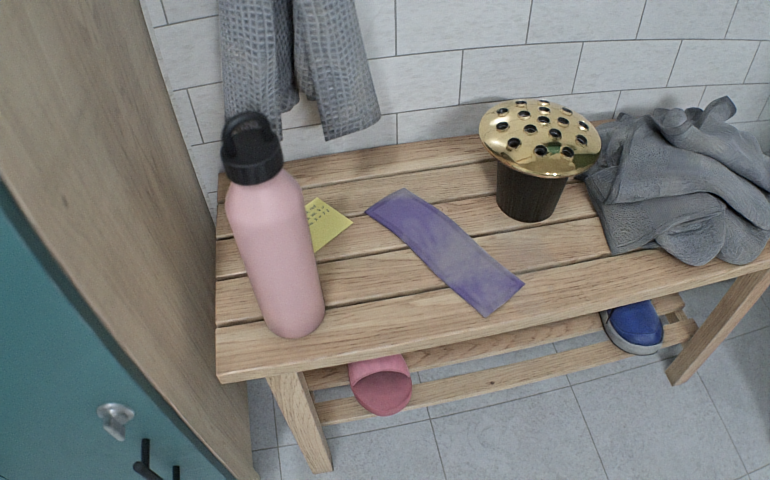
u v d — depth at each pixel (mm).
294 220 477
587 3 710
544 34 741
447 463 943
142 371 463
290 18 551
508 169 661
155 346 506
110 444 528
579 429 974
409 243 694
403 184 772
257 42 517
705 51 810
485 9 695
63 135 362
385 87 764
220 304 640
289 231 479
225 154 430
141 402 467
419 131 840
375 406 847
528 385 1041
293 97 668
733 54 824
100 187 427
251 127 592
